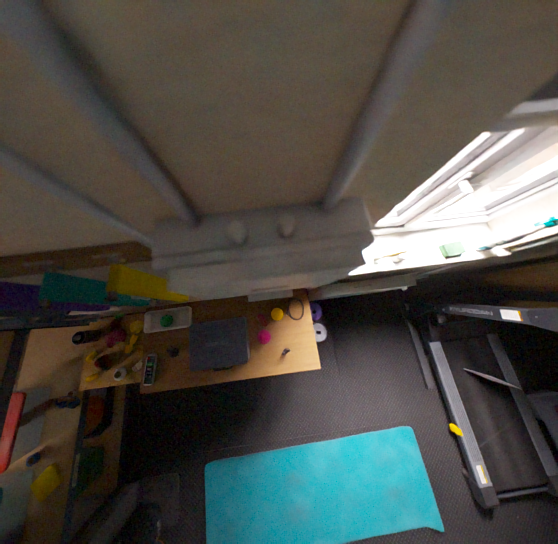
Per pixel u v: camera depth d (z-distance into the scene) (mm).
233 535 1350
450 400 1478
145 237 309
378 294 1871
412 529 1362
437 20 95
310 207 280
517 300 1574
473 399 1483
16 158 153
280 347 948
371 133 155
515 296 1486
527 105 257
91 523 1155
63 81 99
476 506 1398
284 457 1483
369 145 167
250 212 278
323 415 1570
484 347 1595
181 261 255
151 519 1200
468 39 122
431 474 1454
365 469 1460
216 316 994
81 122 140
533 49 132
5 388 852
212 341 868
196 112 144
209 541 1330
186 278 251
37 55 89
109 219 243
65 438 1118
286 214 236
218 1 95
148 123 147
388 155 213
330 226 270
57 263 344
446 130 190
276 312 940
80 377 1214
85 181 194
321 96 144
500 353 1576
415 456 1471
